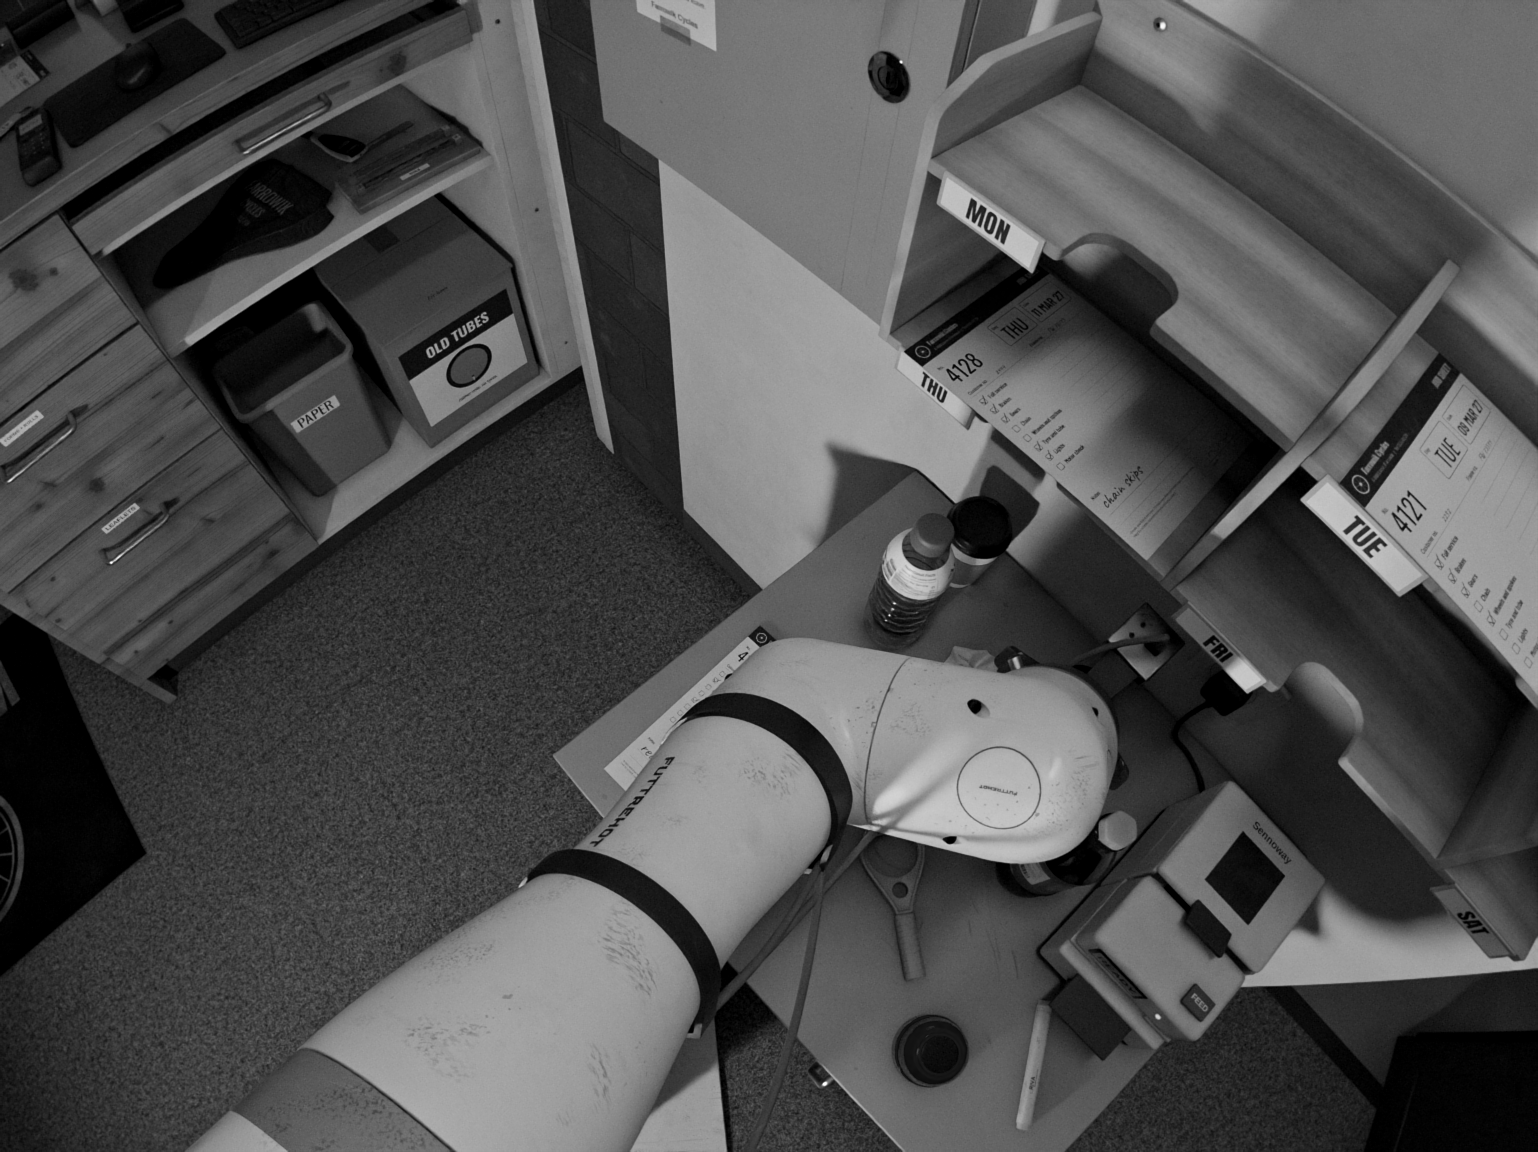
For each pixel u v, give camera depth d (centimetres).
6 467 97.5
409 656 165.7
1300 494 53.0
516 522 177.9
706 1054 136.8
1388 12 30.7
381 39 99.7
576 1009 28.7
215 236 118.1
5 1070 127.7
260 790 153.9
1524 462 36.6
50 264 83.9
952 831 43.9
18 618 166.1
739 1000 141.7
